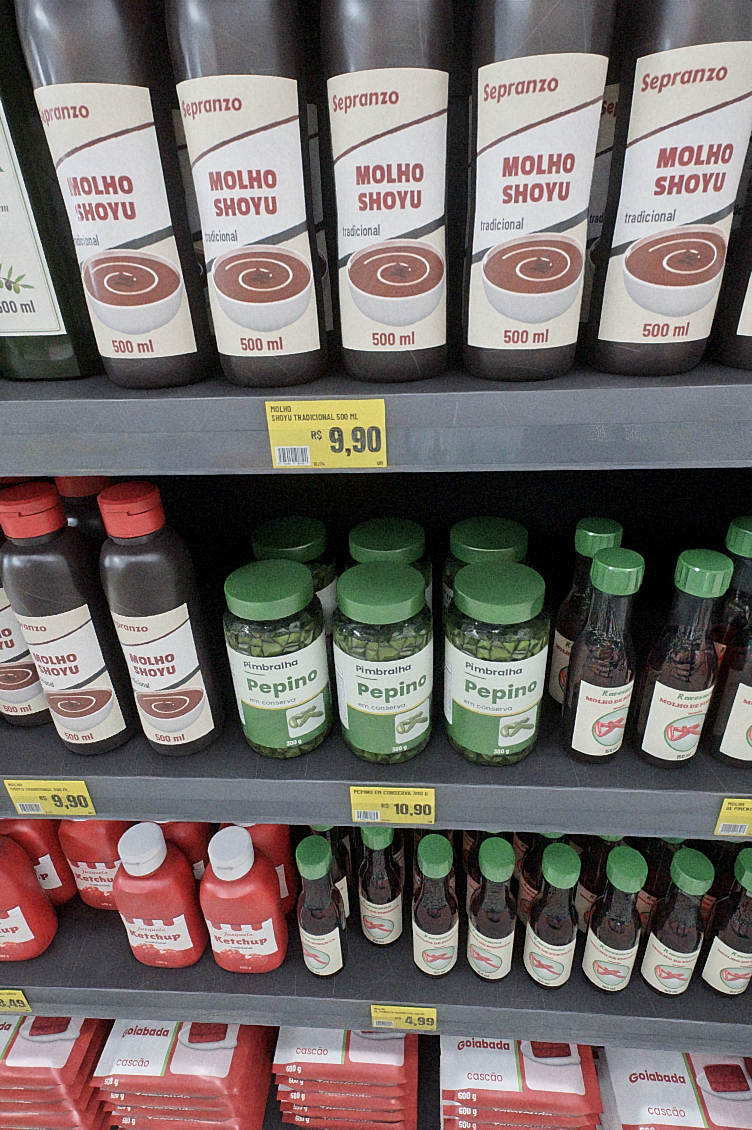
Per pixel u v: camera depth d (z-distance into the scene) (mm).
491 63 284
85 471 359
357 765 491
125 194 314
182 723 486
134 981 650
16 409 348
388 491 794
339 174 315
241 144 296
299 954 665
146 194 318
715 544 793
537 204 300
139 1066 680
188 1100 681
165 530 446
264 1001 635
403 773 482
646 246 312
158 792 495
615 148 316
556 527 803
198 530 840
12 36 323
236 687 480
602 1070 724
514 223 305
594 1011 610
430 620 454
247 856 583
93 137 301
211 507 822
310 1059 704
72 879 724
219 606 707
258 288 325
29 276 358
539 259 310
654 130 293
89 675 476
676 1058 693
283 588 447
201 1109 683
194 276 354
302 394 338
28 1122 722
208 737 507
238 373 351
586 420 330
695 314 324
